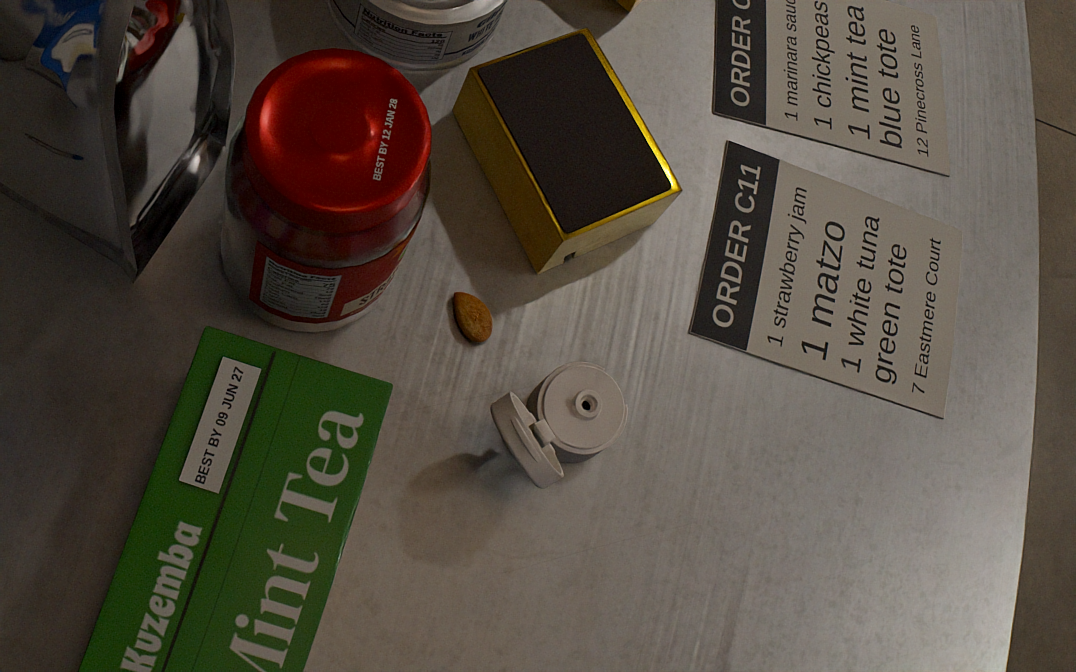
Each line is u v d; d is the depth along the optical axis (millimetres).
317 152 365
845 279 465
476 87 466
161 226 465
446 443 429
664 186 443
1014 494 415
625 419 416
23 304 450
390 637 390
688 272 467
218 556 334
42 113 358
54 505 411
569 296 460
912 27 536
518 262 467
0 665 379
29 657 381
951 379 443
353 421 358
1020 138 507
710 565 404
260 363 366
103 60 319
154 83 376
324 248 375
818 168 494
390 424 432
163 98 393
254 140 365
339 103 373
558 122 455
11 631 385
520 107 458
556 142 451
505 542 409
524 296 460
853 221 480
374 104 374
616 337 452
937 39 533
